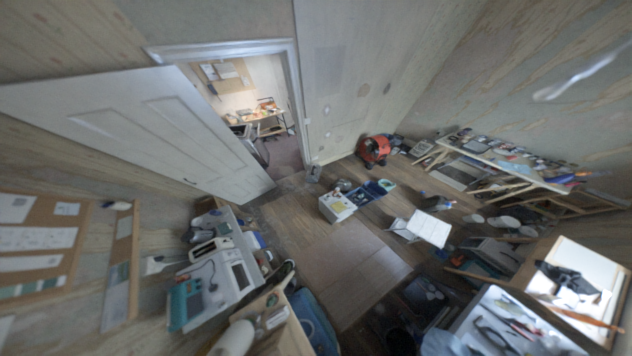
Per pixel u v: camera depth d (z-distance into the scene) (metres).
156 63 0.728
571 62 1.329
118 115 0.745
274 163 2.897
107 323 0.583
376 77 1.571
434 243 1.324
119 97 0.696
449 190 2.379
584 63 1.290
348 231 1.946
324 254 1.761
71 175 0.862
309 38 0.965
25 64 0.576
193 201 1.750
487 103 1.894
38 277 0.536
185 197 1.670
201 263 0.953
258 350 0.767
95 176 0.976
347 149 2.813
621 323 0.863
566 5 1.202
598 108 1.367
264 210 2.185
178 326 0.660
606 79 1.262
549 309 0.912
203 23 0.706
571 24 1.232
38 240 0.593
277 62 2.515
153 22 0.637
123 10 0.582
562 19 1.246
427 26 1.343
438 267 1.653
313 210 2.171
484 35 1.590
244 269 1.079
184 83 0.795
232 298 0.833
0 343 0.412
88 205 0.819
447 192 2.353
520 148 1.801
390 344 1.227
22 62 0.570
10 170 0.669
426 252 1.760
